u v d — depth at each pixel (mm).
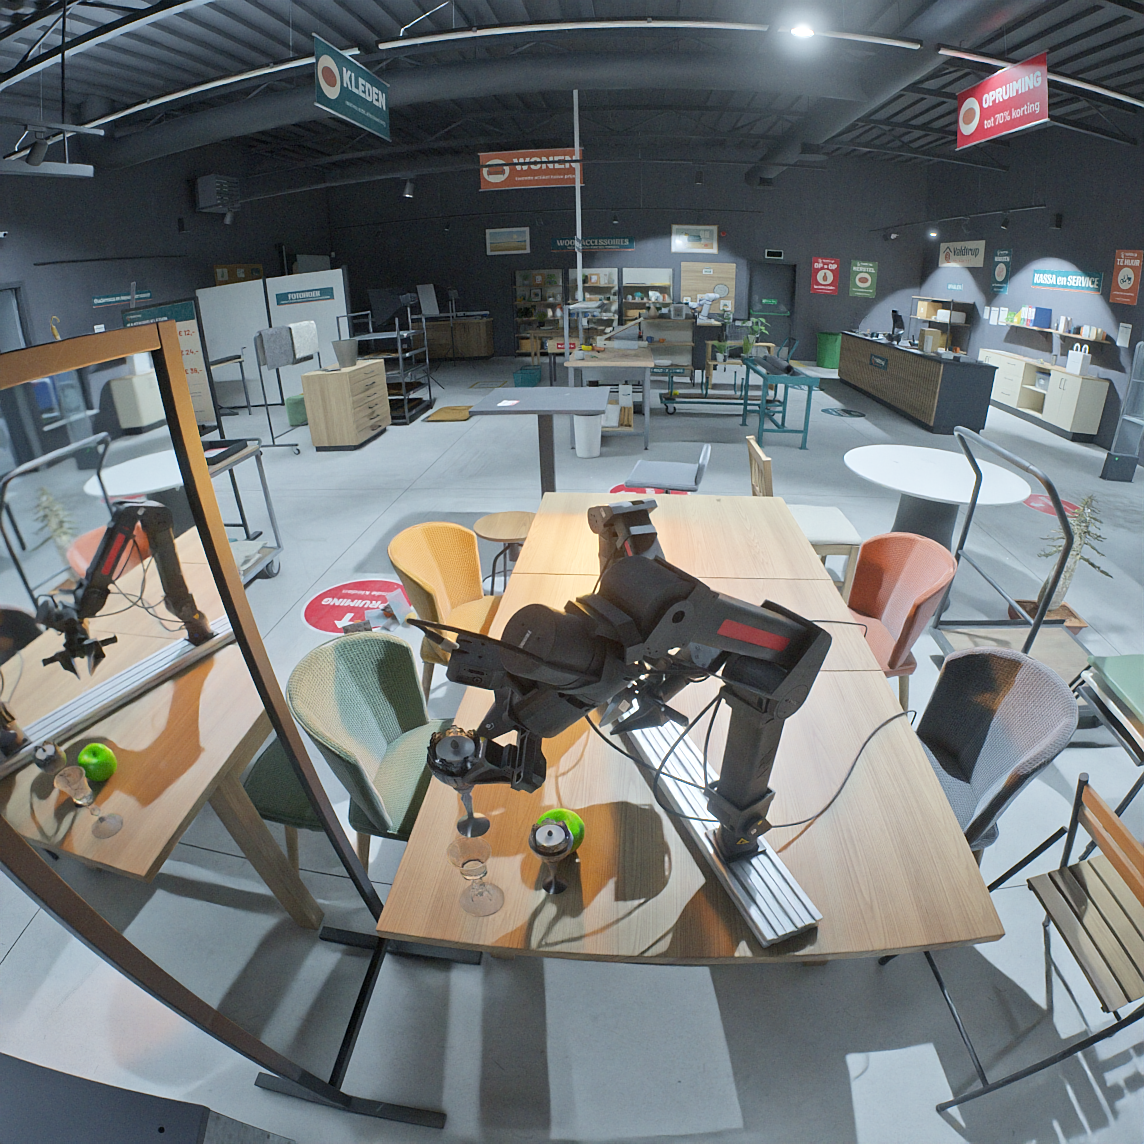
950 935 674
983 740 1256
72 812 475
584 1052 1085
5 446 416
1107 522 3850
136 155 4713
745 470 4903
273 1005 763
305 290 7474
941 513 2589
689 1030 1126
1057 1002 1009
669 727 1103
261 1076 946
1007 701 1216
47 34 2495
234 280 8381
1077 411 6001
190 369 3187
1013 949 1187
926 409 6266
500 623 1507
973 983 1124
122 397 558
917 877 777
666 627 473
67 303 5324
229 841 737
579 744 1107
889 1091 909
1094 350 5964
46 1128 480
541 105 7260
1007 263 7575
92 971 1130
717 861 818
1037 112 2439
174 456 655
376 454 5587
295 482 4904
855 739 1078
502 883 822
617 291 11108
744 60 4022
